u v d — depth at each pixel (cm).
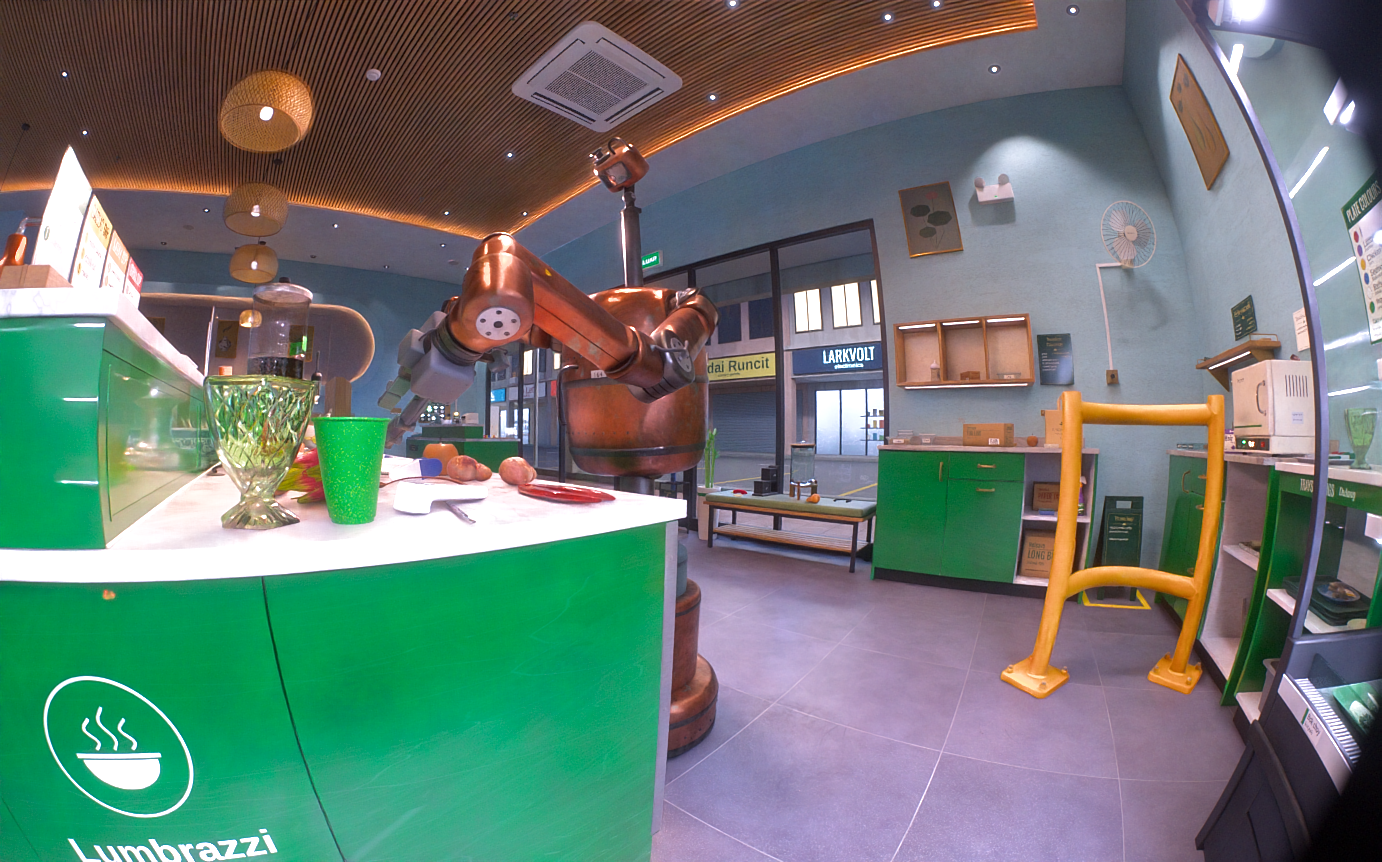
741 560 323.5
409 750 37.1
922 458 235.0
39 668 13.2
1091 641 118.7
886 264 291.8
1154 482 149.6
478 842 41.0
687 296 103.2
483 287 43.6
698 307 97.3
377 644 36.1
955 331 256.3
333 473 39.1
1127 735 59.2
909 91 230.4
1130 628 113.5
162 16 104.5
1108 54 103.6
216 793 22.8
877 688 134.3
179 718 22.3
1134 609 127.5
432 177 402.1
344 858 29.9
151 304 400.9
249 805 24.8
